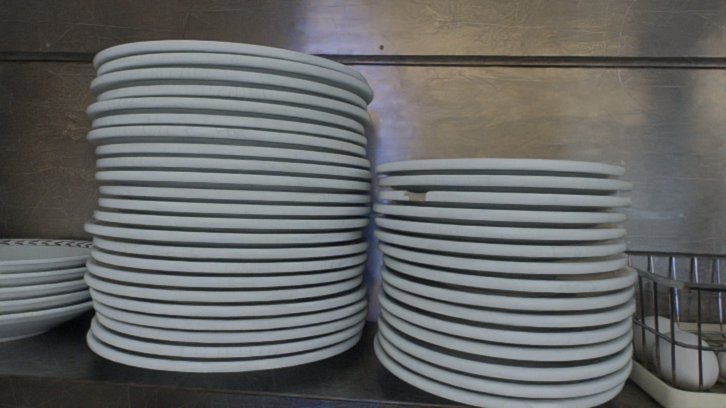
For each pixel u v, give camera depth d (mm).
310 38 656
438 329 375
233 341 413
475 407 402
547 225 371
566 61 625
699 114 618
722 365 433
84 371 449
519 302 346
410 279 449
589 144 631
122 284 447
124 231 411
